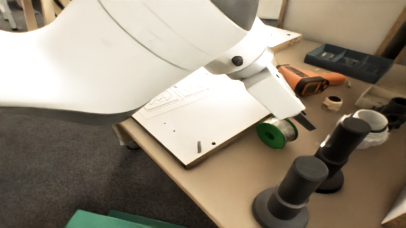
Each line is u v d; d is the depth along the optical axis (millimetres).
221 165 388
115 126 887
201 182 361
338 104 474
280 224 289
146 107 494
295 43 814
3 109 126
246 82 258
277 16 2629
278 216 288
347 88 574
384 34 697
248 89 248
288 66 574
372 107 487
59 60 135
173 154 389
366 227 302
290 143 426
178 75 152
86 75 136
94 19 119
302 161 224
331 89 571
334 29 796
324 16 797
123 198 866
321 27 826
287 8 882
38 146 1090
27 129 1190
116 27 117
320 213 318
